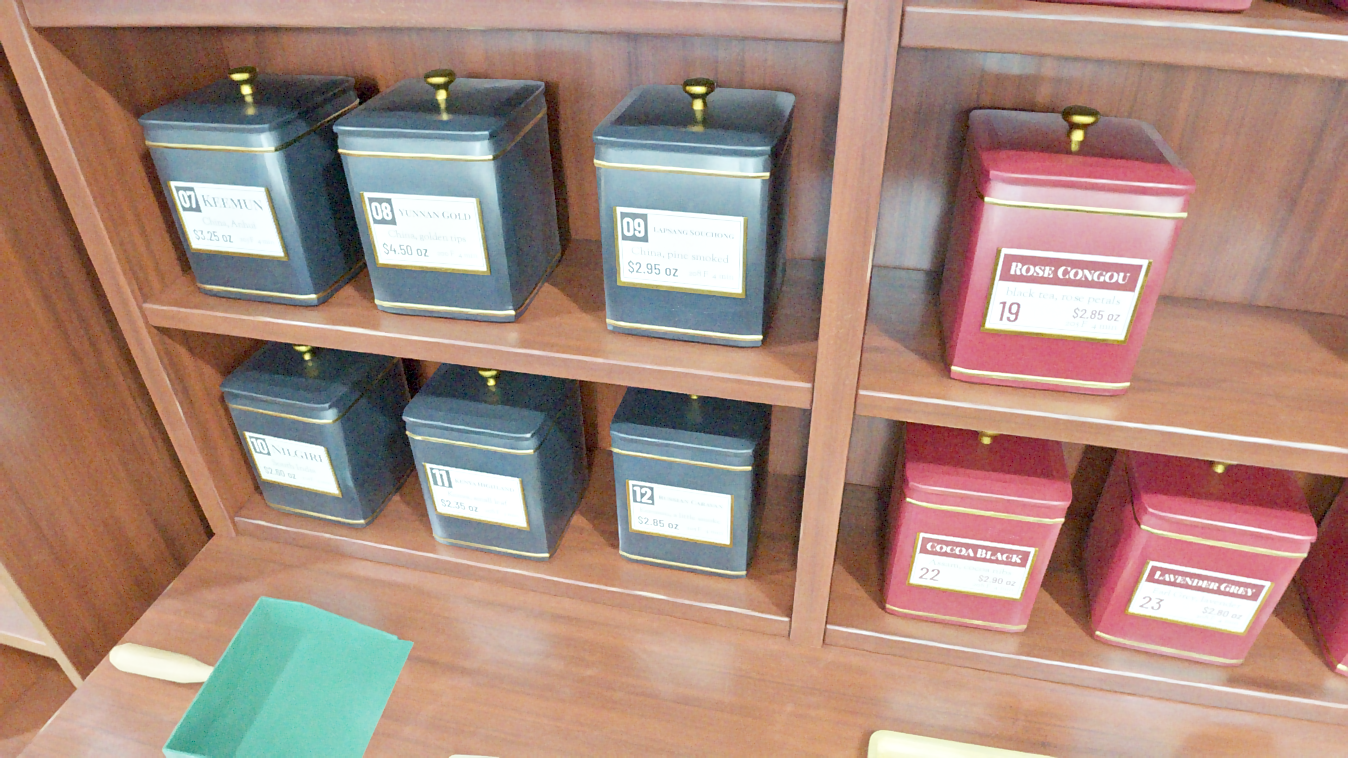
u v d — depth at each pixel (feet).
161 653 2.227
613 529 2.670
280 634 2.441
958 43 1.431
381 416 2.658
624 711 2.233
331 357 2.570
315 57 2.397
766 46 2.096
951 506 2.095
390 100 2.016
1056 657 2.241
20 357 2.296
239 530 2.767
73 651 2.574
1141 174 1.580
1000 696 2.242
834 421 1.925
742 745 2.146
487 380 2.433
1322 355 1.966
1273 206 2.015
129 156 2.171
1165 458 2.123
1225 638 2.131
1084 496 2.636
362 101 2.444
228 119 1.962
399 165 1.929
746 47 2.109
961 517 2.108
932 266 2.324
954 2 1.435
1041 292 1.728
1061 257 1.677
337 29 2.332
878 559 2.546
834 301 1.752
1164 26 1.338
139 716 2.219
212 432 2.607
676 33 1.535
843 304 1.751
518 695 2.276
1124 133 1.753
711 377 1.956
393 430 2.737
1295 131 1.908
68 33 1.943
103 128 2.080
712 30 1.516
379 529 2.683
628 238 1.921
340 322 2.163
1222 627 2.110
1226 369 1.925
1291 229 2.034
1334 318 2.103
